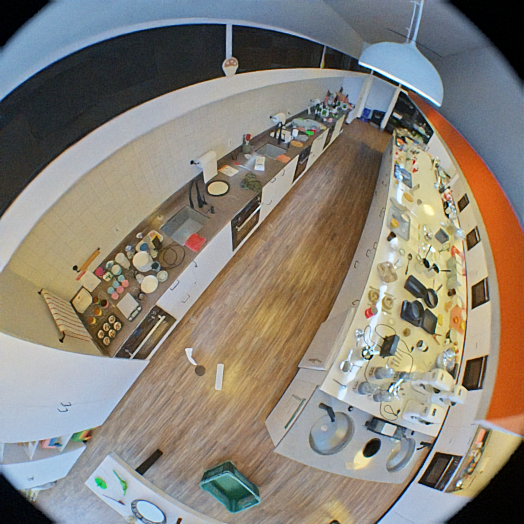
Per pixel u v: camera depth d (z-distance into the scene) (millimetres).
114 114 484
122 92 445
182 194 2007
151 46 375
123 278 1482
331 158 4111
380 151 4751
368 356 1173
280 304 2413
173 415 1696
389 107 4865
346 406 1138
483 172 424
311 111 3564
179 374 1944
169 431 1588
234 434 1641
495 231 334
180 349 2087
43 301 882
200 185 2082
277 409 1631
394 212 2023
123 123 553
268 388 1925
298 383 1671
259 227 2966
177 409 1738
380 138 5359
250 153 2437
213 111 1632
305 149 2754
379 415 1008
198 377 1947
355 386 1111
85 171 534
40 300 849
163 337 1974
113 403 1496
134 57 369
